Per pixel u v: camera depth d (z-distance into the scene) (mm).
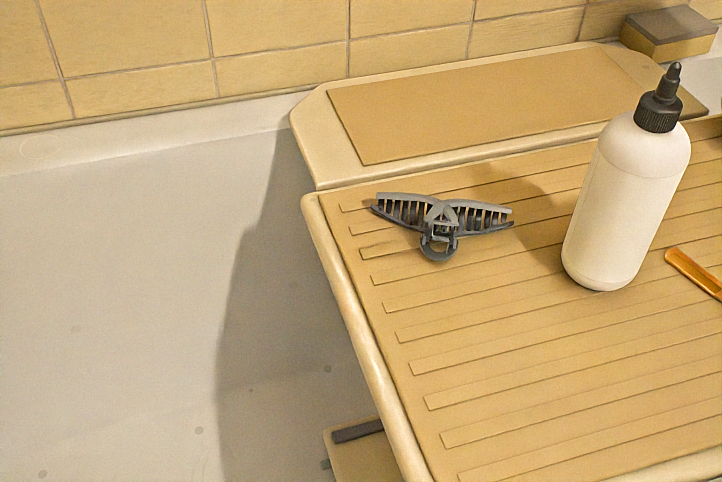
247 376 988
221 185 796
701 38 874
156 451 932
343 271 590
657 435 484
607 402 500
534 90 780
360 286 571
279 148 789
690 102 777
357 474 882
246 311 933
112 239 796
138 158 743
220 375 975
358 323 553
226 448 939
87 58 720
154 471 914
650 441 481
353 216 628
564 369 518
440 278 579
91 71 731
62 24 689
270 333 968
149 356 923
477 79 793
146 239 812
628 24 891
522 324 548
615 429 485
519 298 566
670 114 459
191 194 791
